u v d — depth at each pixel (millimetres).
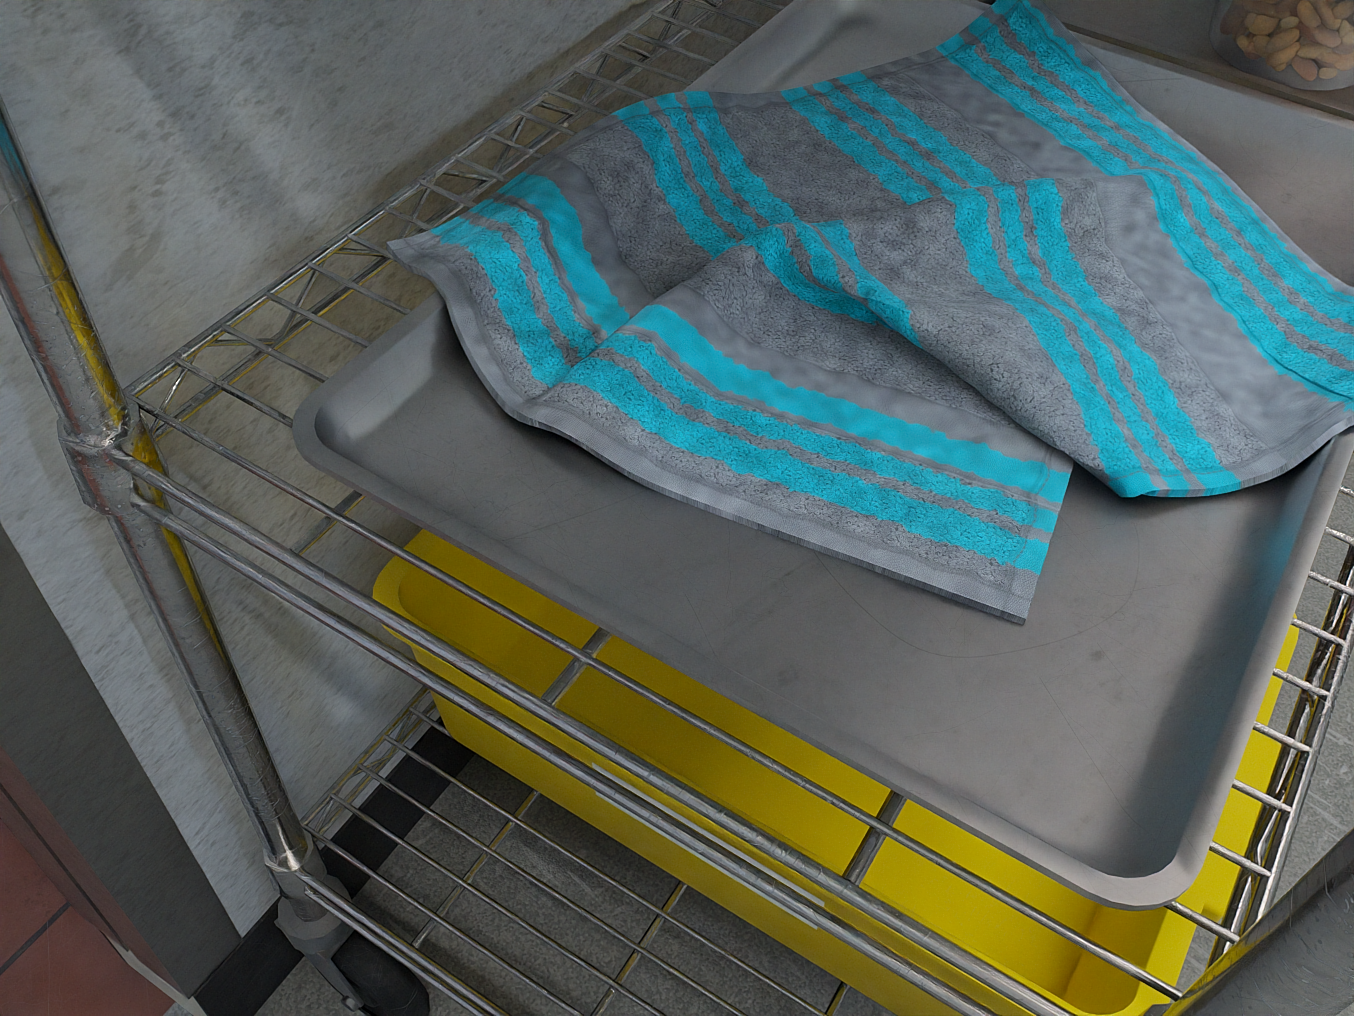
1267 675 393
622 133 573
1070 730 402
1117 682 415
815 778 809
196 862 753
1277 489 473
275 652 729
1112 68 655
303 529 698
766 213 574
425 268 508
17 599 534
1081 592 440
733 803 795
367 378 470
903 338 520
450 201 682
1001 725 402
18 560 525
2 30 417
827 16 692
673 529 451
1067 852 372
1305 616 1199
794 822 788
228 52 504
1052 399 477
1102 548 454
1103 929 716
